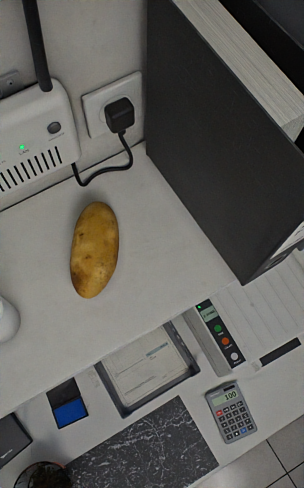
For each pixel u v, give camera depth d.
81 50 0.479
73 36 0.457
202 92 0.432
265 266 0.566
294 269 1.184
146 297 0.623
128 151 0.652
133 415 1.245
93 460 1.204
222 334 1.088
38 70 0.435
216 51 0.394
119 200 0.673
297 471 1.870
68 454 1.209
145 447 1.216
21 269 0.634
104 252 0.585
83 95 0.544
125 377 1.271
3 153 0.491
